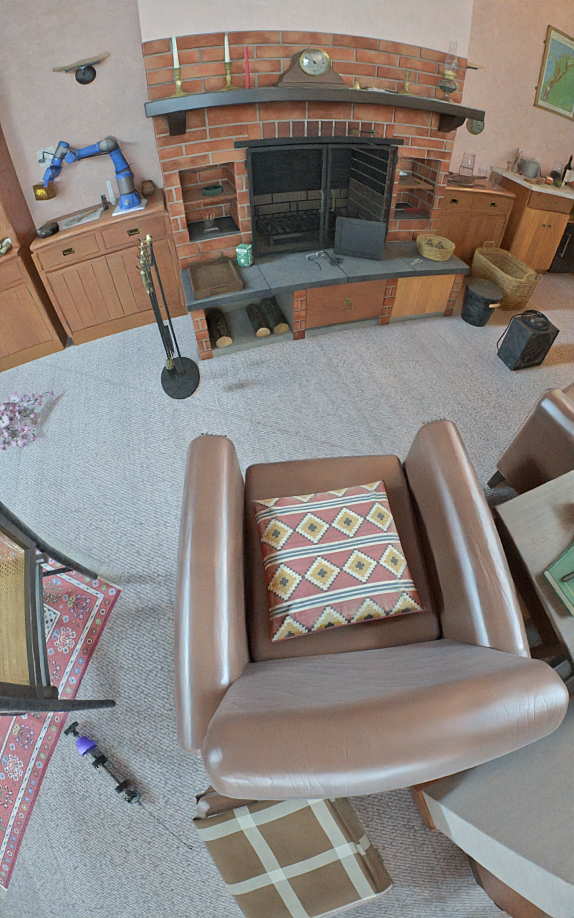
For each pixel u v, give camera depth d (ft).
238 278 5.833
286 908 1.438
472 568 2.490
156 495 5.096
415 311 7.211
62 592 4.208
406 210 6.715
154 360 6.776
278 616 2.630
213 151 4.704
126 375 6.563
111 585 4.304
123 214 5.466
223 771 1.188
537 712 1.228
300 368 6.534
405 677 1.728
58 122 4.463
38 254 5.351
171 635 3.988
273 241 6.276
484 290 6.728
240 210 5.686
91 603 4.151
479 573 2.444
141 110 4.905
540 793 1.599
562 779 1.606
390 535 2.932
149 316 7.343
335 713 1.403
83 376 6.615
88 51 3.563
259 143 4.757
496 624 2.205
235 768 1.194
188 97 3.481
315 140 4.912
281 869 1.671
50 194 5.094
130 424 5.863
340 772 1.171
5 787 2.577
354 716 1.370
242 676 2.208
